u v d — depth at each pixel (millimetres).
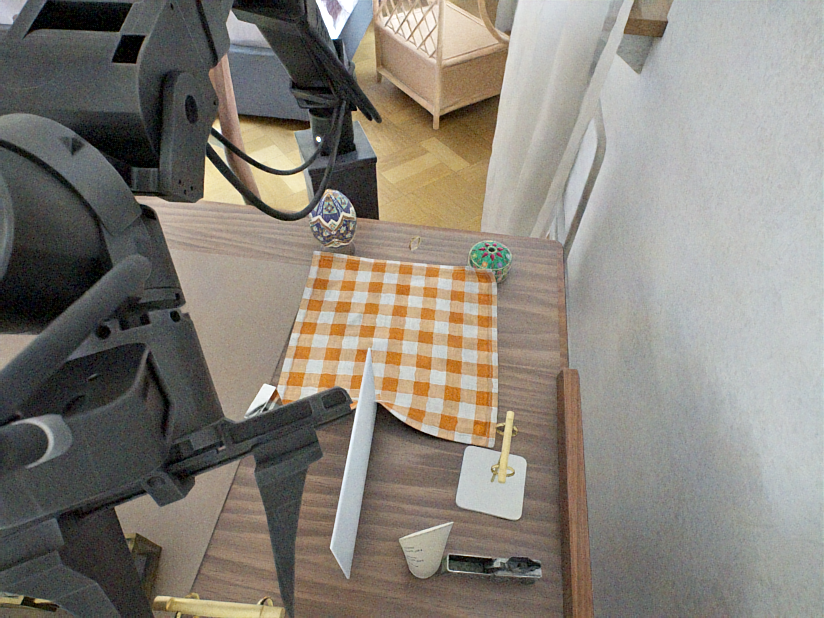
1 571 179
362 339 565
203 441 200
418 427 490
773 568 432
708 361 585
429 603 407
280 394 519
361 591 411
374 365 544
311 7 467
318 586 412
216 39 263
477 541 437
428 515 449
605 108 1230
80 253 164
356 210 791
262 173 1950
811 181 447
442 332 574
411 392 524
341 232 592
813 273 429
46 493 129
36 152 161
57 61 193
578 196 1411
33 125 168
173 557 421
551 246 668
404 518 447
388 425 502
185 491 216
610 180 1102
